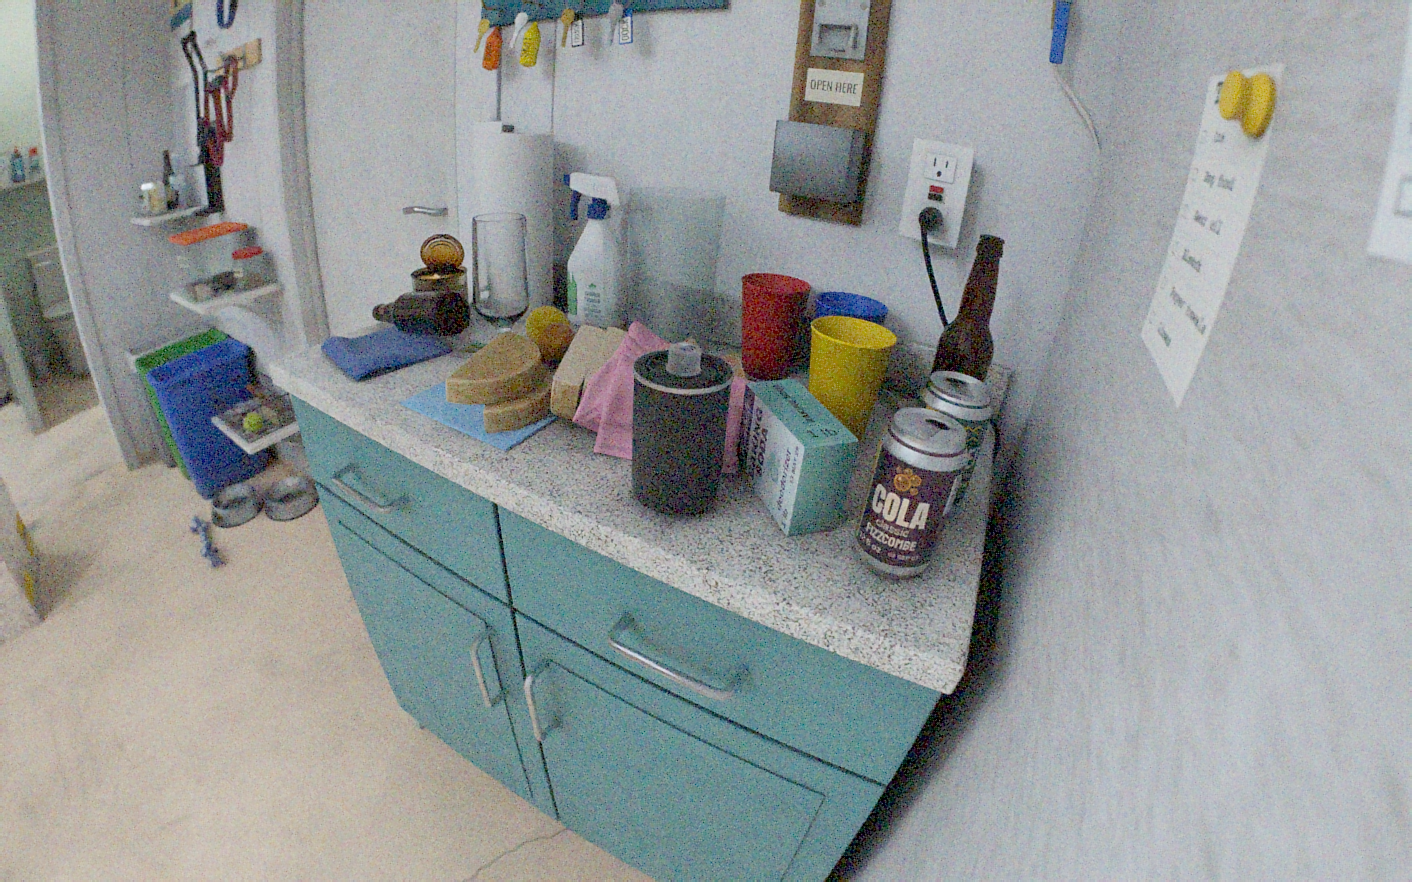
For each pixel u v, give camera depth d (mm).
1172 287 242
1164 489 204
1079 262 530
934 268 678
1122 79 419
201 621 1254
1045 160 563
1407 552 63
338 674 1227
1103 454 308
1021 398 689
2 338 1562
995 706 360
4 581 925
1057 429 462
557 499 487
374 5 983
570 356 572
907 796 537
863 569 441
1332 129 101
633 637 544
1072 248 588
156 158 1526
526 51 742
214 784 886
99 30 1103
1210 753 110
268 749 1003
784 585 420
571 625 587
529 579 588
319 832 878
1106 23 464
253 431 1519
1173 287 241
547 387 606
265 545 1565
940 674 367
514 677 713
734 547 454
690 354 429
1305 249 120
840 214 689
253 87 1183
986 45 538
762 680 485
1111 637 212
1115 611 217
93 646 1059
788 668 463
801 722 486
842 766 488
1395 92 70
